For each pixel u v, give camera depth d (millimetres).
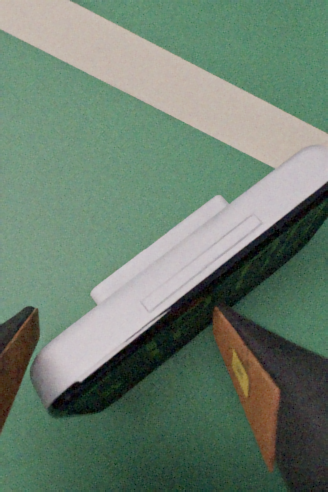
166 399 203
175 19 224
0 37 213
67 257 205
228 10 228
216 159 219
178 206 214
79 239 207
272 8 231
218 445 204
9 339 118
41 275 203
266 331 122
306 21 233
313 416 79
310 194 136
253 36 228
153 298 128
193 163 217
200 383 206
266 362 103
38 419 196
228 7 229
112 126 214
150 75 219
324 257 220
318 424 77
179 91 220
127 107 216
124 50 219
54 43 215
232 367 123
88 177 210
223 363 208
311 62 231
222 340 138
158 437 201
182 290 128
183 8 225
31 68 213
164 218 213
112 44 219
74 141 211
